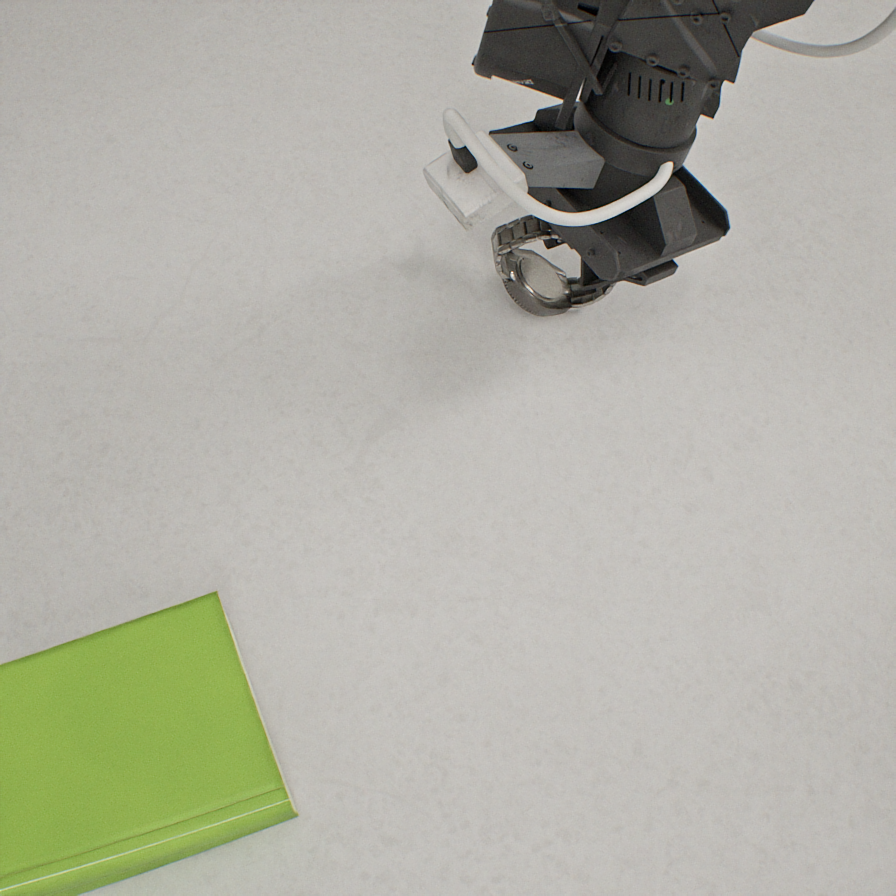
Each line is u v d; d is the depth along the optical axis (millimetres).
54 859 462
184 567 586
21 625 568
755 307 675
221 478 614
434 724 543
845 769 527
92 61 802
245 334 664
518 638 566
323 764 532
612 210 531
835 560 587
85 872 462
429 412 635
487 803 522
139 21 827
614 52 513
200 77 787
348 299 677
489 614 573
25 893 456
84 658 516
